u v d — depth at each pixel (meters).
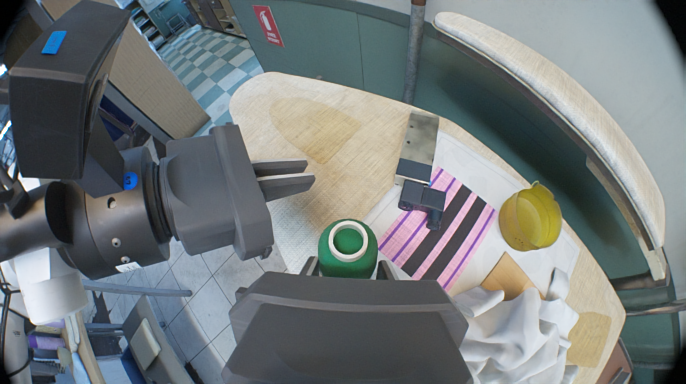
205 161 0.140
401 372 0.051
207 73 2.176
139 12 2.478
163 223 0.115
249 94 0.460
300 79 0.449
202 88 2.058
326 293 0.092
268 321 0.074
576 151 0.258
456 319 0.083
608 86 0.126
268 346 0.061
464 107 0.448
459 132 0.345
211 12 2.131
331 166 0.356
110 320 1.235
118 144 2.157
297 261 0.310
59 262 0.058
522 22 0.191
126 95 1.022
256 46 1.028
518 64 0.179
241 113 0.439
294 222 0.332
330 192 0.341
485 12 0.230
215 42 2.551
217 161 0.145
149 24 2.939
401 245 0.294
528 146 0.365
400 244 0.295
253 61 2.051
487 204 0.293
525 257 0.256
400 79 0.543
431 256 0.282
